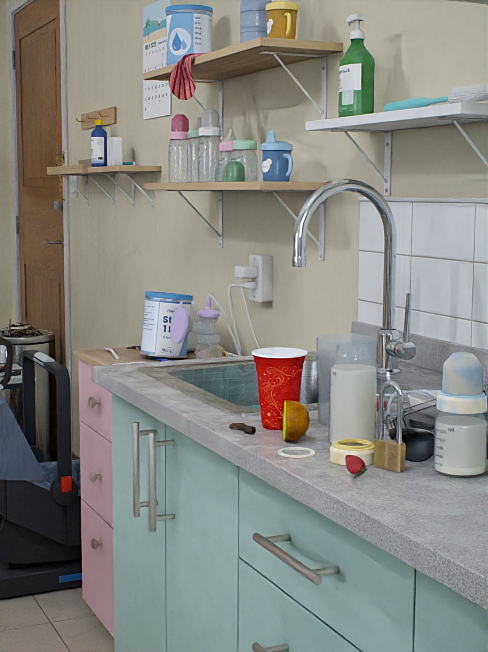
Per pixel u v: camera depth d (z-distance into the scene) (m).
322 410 1.605
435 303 1.976
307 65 2.393
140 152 3.476
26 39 4.895
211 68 2.562
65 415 3.035
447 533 1.026
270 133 2.294
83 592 2.938
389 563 1.127
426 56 1.966
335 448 1.292
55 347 4.664
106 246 3.876
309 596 1.303
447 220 1.928
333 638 1.251
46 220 4.692
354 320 2.257
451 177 1.914
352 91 2.018
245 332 2.779
